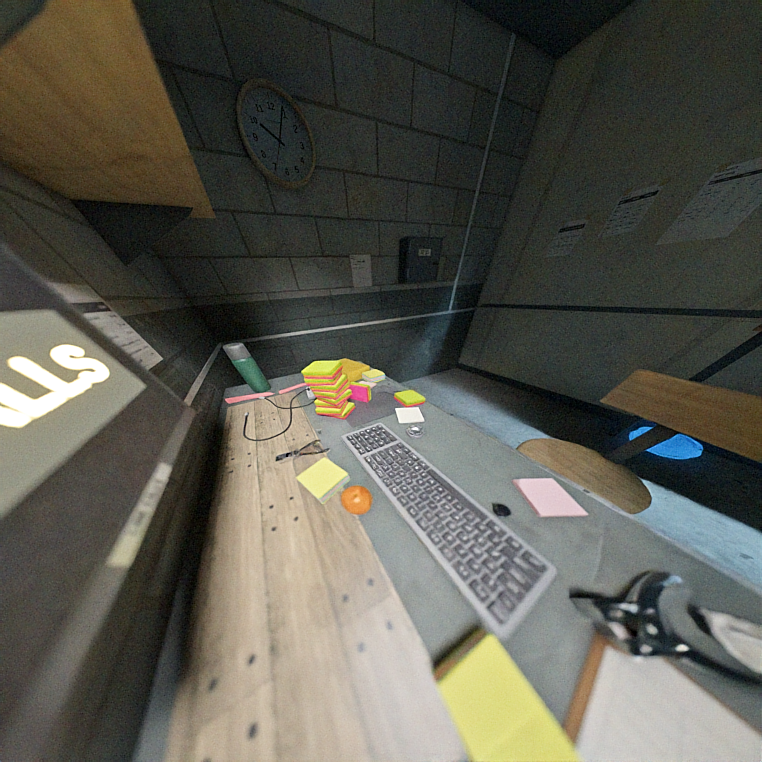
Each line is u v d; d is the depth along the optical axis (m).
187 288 0.962
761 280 0.822
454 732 0.172
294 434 0.552
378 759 0.164
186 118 0.685
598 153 1.014
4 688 0.087
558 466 0.639
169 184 0.431
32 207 0.350
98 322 0.367
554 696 0.185
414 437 0.510
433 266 1.360
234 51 0.647
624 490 0.556
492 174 1.218
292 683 0.199
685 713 0.172
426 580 0.263
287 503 0.371
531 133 1.166
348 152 0.900
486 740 0.153
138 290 0.564
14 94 0.233
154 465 0.217
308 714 0.184
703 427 0.451
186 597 0.263
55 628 0.107
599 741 0.164
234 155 0.775
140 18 0.561
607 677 0.190
